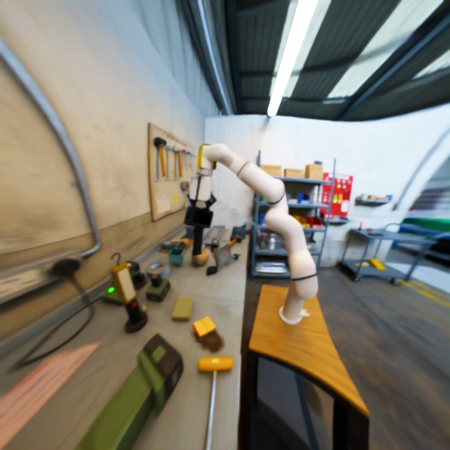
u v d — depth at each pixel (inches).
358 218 78.01
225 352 14.50
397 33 157.49
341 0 131.45
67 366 14.17
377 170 69.55
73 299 19.08
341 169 72.31
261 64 164.70
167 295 23.37
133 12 29.03
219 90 90.44
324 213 74.46
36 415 12.50
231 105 183.28
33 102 16.43
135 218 32.02
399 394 36.19
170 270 31.09
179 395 11.64
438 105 247.85
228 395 11.56
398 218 74.98
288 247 21.05
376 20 145.10
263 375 28.32
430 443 32.80
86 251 19.82
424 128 63.82
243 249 43.33
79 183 18.58
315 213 80.69
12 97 15.67
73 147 17.80
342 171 72.51
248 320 52.51
